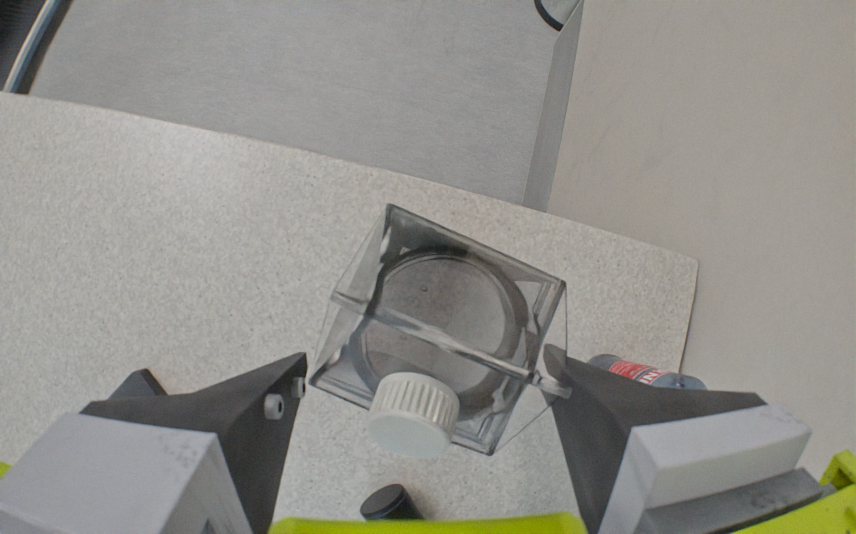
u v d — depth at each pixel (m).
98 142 0.299
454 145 1.219
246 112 1.165
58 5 1.116
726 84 0.381
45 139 0.293
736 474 0.062
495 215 0.328
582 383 0.097
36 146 0.292
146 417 0.071
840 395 0.192
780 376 0.249
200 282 0.301
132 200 0.300
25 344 0.277
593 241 0.335
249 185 0.311
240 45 1.179
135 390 0.273
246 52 1.179
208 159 0.309
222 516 0.064
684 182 0.438
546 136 1.103
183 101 1.147
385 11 1.234
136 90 1.133
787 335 0.253
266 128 1.168
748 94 0.343
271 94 1.177
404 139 1.206
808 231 0.252
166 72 1.148
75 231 0.292
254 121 1.166
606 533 0.075
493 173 1.224
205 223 0.305
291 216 0.313
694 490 0.062
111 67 1.128
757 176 0.320
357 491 0.301
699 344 0.352
